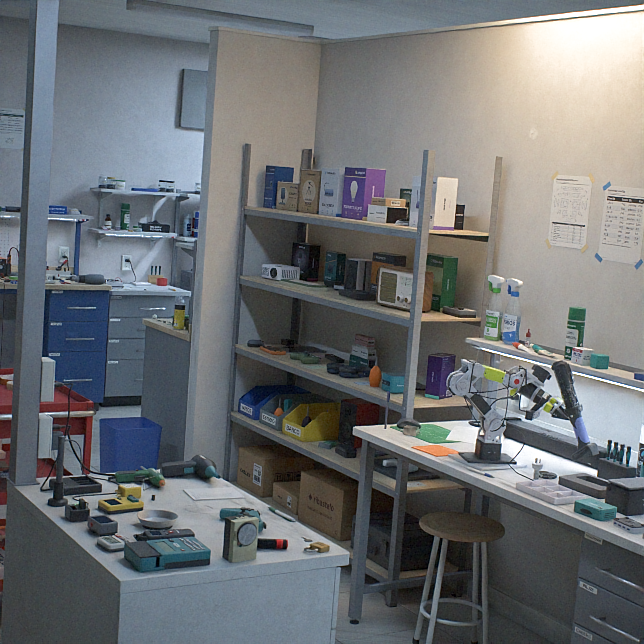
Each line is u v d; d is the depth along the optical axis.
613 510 3.605
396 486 4.927
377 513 5.382
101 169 8.811
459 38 5.255
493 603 5.026
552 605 4.732
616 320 4.438
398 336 5.652
